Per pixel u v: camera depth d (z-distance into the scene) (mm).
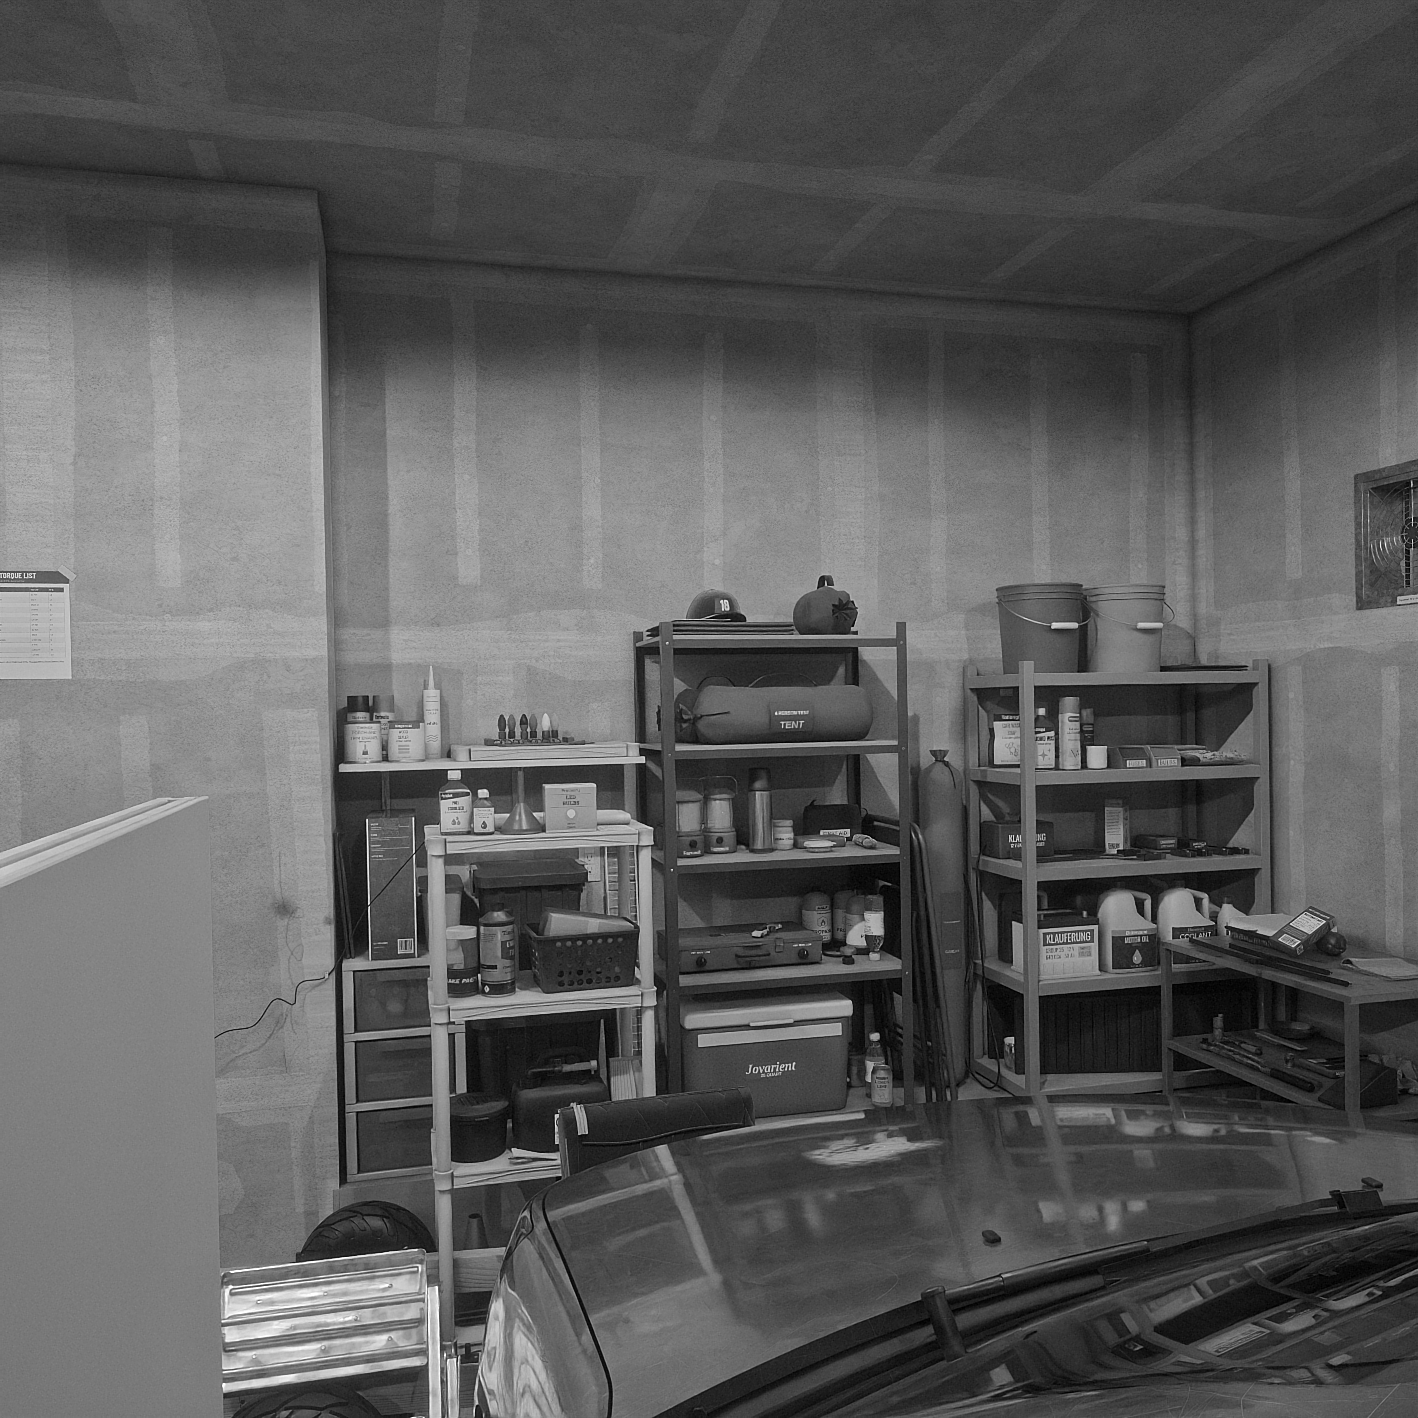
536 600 3861
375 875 3359
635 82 2727
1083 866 3887
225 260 3199
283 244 3235
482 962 2921
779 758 4070
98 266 3122
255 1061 3234
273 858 3241
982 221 3550
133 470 3147
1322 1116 2129
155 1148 677
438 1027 2826
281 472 3238
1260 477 4112
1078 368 4342
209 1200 854
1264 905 4058
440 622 3786
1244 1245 1276
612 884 3930
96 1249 546
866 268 3915
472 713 3813
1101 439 4368
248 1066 3229
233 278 3204
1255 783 4075
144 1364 637
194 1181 796
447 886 3465
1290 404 3969
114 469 3135
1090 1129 1994
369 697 3734
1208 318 4355
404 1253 2407
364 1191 3304
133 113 2825
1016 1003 4025
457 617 3799
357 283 3715
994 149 3090
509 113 2858
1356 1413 461
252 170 3131
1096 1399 582
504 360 3829
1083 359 4347
